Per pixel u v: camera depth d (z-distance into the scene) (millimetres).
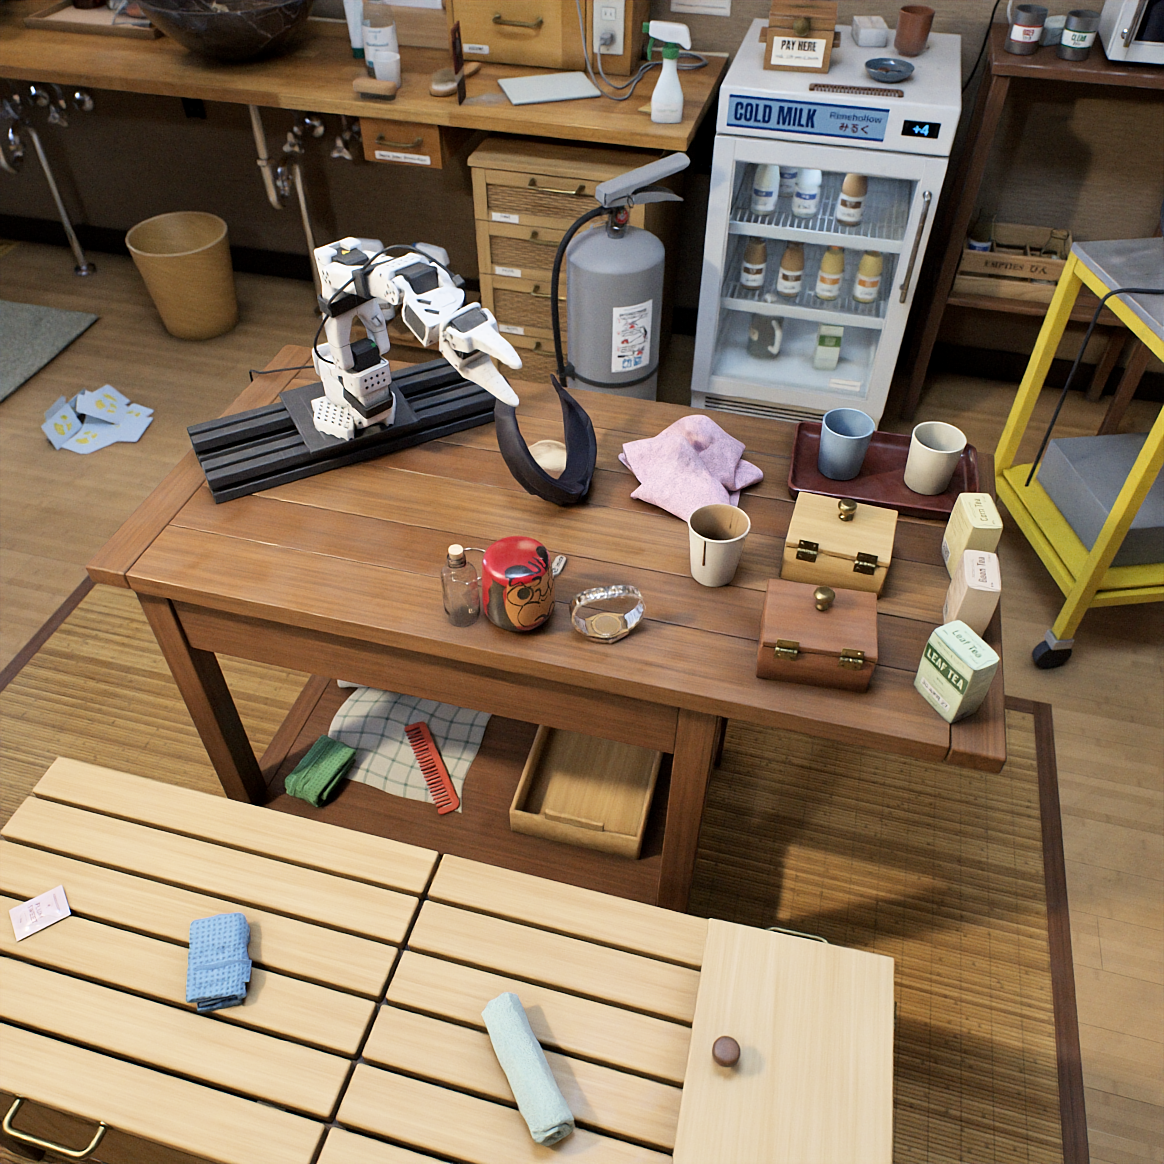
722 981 1010
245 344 2870
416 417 1293
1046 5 2140
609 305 2004
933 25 2221
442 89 2170
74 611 2110
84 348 2852
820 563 1113
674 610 1111
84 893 1188
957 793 1795
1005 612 2117
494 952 1138
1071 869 1688
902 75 1931
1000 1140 1390
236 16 2146
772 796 1789
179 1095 1028
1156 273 1698
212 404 2655
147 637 2059
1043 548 1963
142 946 1141
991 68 1997
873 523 1128
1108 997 1533
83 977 1129
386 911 1173
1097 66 1970
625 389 2151
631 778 1572
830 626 1015
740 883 1667
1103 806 1776
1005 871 1685
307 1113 1026
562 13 2216
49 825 1254
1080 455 1984
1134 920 1623
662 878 1351
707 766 1148
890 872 1683
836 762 1842
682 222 2688
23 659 2014
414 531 1204
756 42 2134
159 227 2845
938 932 1607
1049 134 2309
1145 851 1712
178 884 1205
